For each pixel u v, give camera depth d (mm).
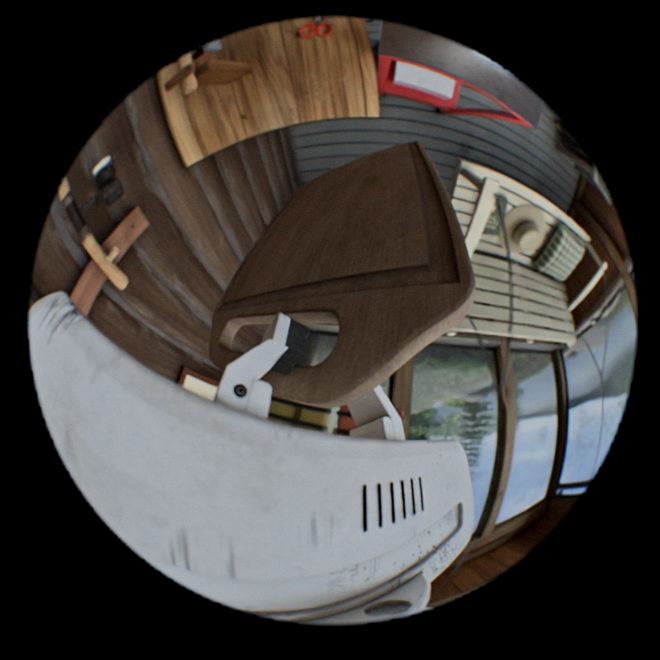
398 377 908
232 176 494
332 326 1088
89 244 93
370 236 94
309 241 130
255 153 553
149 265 301
